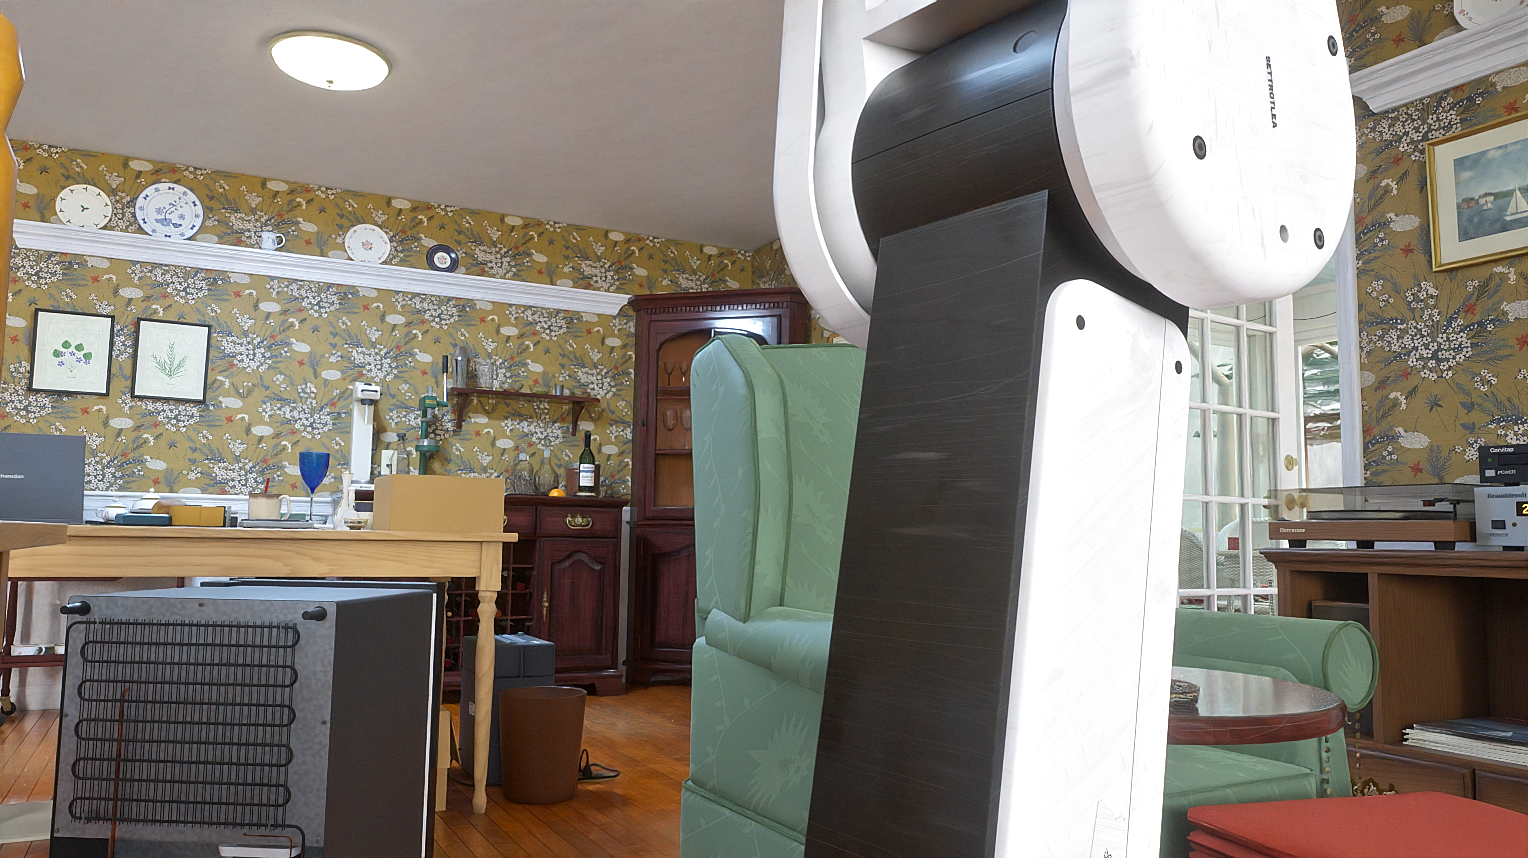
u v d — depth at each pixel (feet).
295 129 14.617
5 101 1.655
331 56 11.872
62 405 15.185
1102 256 1.462
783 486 5.323
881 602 1.502
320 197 16.979
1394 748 7.624
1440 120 9.184
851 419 6.529
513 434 18.089
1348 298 9.765
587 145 15.040
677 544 18.163
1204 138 1.296
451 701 16.099
